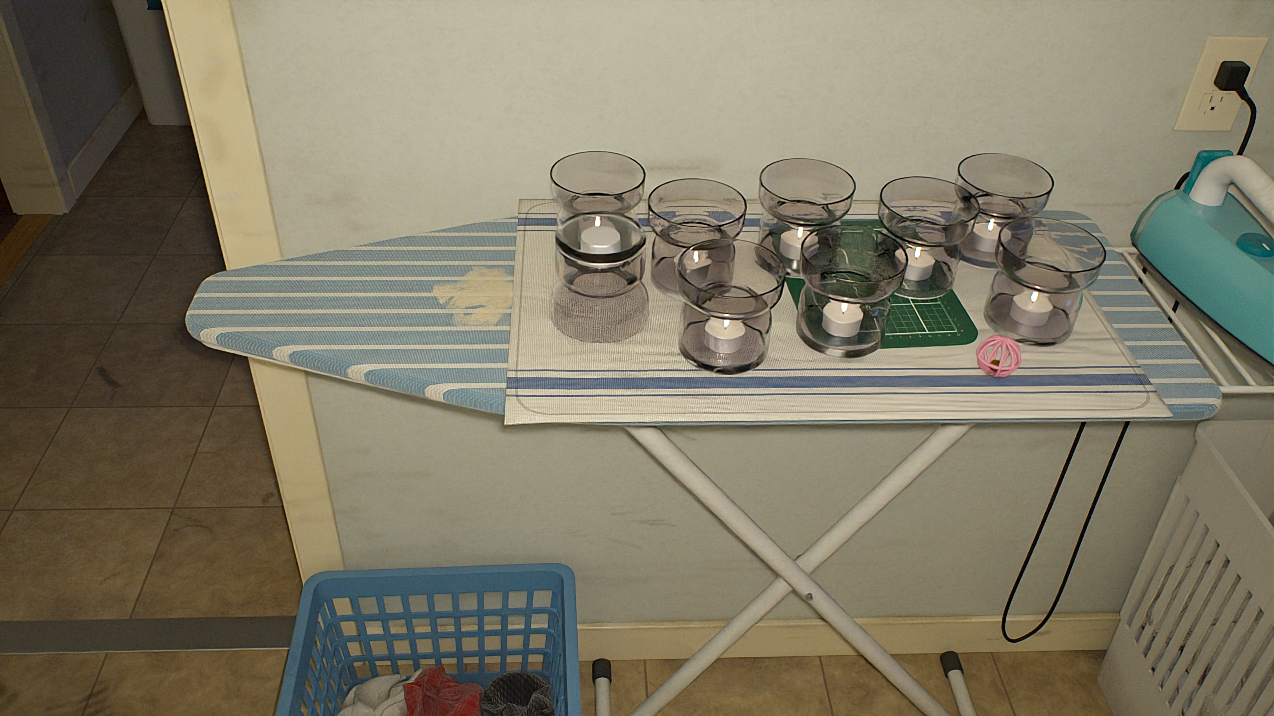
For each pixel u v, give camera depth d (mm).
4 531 2023
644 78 1196
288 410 1452
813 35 1174
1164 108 1249
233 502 2099
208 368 2424
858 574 1742
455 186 1269
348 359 1024
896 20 1168
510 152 1245
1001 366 1005
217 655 1819
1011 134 1261
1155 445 1591
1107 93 1234
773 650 1838
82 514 2063
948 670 1809
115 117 3246
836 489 1617
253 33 1144
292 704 1450
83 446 2211
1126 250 1271
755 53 1184
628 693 1784
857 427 1540
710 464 1572
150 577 1946
